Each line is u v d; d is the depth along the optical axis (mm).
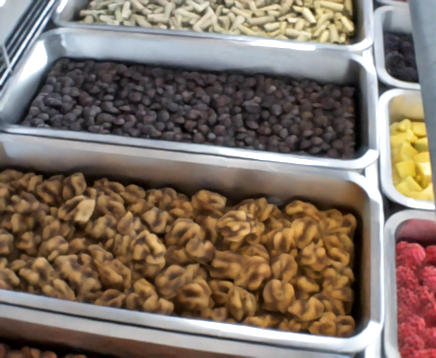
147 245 470
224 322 443
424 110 139
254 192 530
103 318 416
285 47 625
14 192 539
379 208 480
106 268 465
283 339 404
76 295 461
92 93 622
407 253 522
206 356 405
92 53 661
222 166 514
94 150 525
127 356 425
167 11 715
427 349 471
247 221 489
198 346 401
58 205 529
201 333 408
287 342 402
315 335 429
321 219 509
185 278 462
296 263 487
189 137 578
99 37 644
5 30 571
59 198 529
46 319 414
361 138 579
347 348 398
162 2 727
